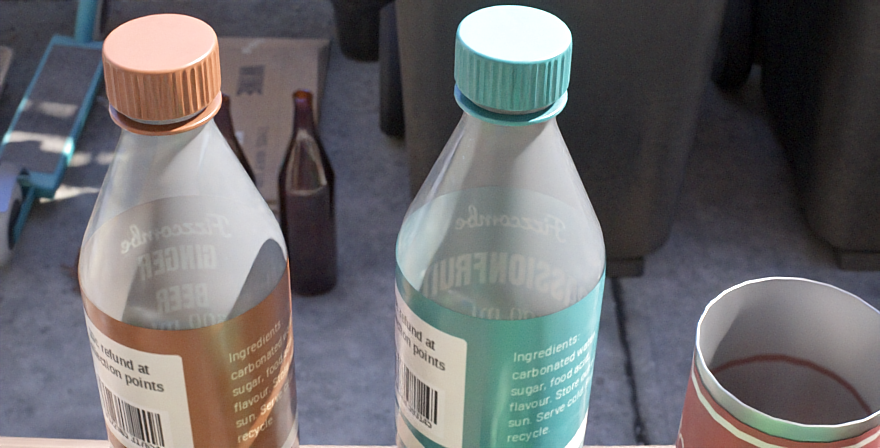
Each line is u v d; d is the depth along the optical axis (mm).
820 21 1778
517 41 389
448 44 1626
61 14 2433
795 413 527
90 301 418
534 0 1587
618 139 1717
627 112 1690
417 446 464
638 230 1814
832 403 512
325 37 2372
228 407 433
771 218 1992
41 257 1896
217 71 393
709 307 480
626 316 1821
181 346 412
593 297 429
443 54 1635
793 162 1982
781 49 2015
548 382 435
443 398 441
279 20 2417
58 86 2103
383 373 1730
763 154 2120
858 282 1880
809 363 511
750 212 2002
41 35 2375
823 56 1776
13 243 1864
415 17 1611
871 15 1618
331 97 2223
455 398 438
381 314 1817
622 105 1684
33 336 1769
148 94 379
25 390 1690
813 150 1860
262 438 450
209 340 413
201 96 386
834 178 1800
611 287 1866
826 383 510
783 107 2026
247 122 2116
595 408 1687
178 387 422
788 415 529
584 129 1707
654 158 1737
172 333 409
